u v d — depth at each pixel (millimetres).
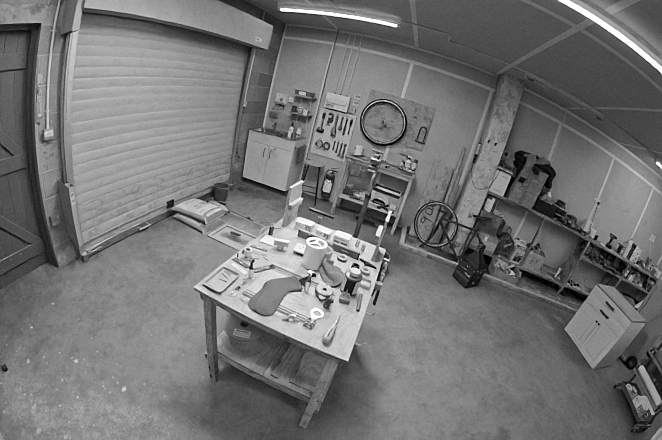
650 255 2871
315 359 1518
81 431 851
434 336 2339
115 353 1387
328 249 1638
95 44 1375
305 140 4308
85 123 1613
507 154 3460
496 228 3585
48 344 1167
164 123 2489
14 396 737
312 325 1113
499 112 3035
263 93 4116
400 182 4164
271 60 3894
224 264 1329
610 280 3250
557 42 1354
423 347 2192
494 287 3380
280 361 1445
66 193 1553
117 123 1932
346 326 1165
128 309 1739
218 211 3063
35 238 1551
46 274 1628
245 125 4036
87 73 1437
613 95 1514
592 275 3493
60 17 977
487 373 1997
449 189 3840
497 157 3258
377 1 2075
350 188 4327
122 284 1923
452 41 2549
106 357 1330
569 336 2631
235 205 3713
